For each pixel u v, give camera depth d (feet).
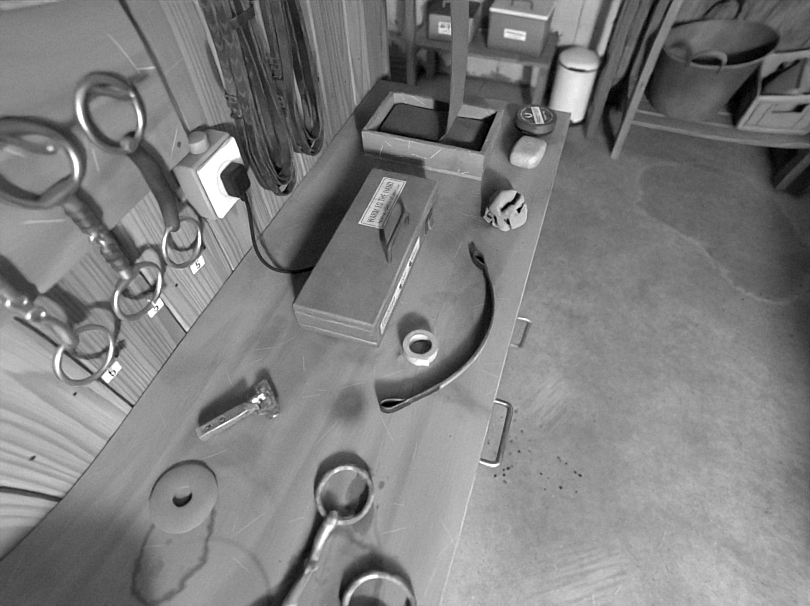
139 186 1.801
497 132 3.243
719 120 7.200
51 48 1.436
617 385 5.333
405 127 3.223
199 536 1.834
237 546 1.814
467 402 2.164
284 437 2.073
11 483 1.740
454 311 2.473
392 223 2.548
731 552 4.318
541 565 4.266
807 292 6.102
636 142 8.066
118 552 1.804
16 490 1.773
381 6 3.493
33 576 1.784
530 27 7.313
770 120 6.829
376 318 2.175
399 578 1.718
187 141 1.978
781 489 4.650
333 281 2.307
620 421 5.079
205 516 1.867
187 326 2.404
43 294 1.614
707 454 4.851
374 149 3.188
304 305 2.221
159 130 1.819
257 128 2.267
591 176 7.520
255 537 1.833
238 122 2.225
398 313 2.468
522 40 7.516
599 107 7.612
